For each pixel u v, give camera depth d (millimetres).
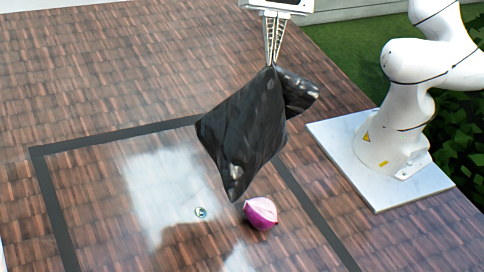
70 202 1200
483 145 2271
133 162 1319
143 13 1858
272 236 1205
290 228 1229
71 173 1265
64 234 1134
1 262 299
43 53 1606
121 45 1693
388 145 1356
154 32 1776
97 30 1739
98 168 1288
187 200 1251
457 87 1229
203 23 1862
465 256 1236
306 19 3417
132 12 1853
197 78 1616
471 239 1278
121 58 1640
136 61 1639
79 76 1546
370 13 3642
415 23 1303
